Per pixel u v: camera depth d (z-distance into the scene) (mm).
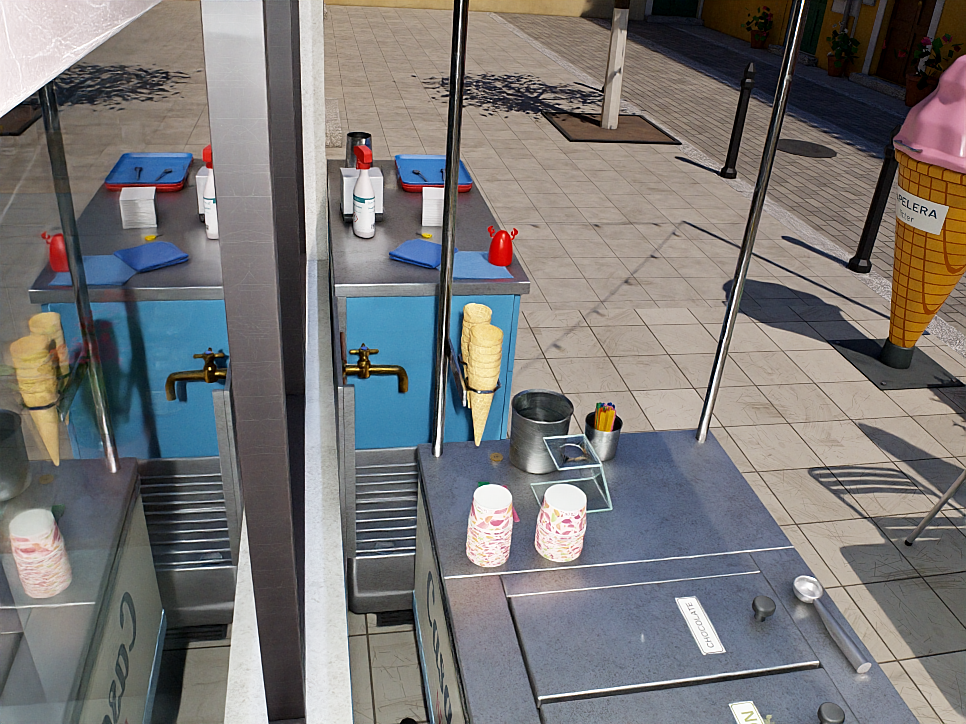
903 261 3659
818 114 9307
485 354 1278
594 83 9871
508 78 9756
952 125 3231
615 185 6230
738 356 3926
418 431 2501
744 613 1224
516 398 1510
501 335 1295
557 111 8350
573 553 1307
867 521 2888
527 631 1168
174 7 483
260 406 1061
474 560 1292
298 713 1374
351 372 1995
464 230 2635
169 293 453
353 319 2273
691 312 4328
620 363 3787
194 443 525
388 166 3196
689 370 3772
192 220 542
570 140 7285
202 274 583
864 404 3608
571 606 1216
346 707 1462
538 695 1074
